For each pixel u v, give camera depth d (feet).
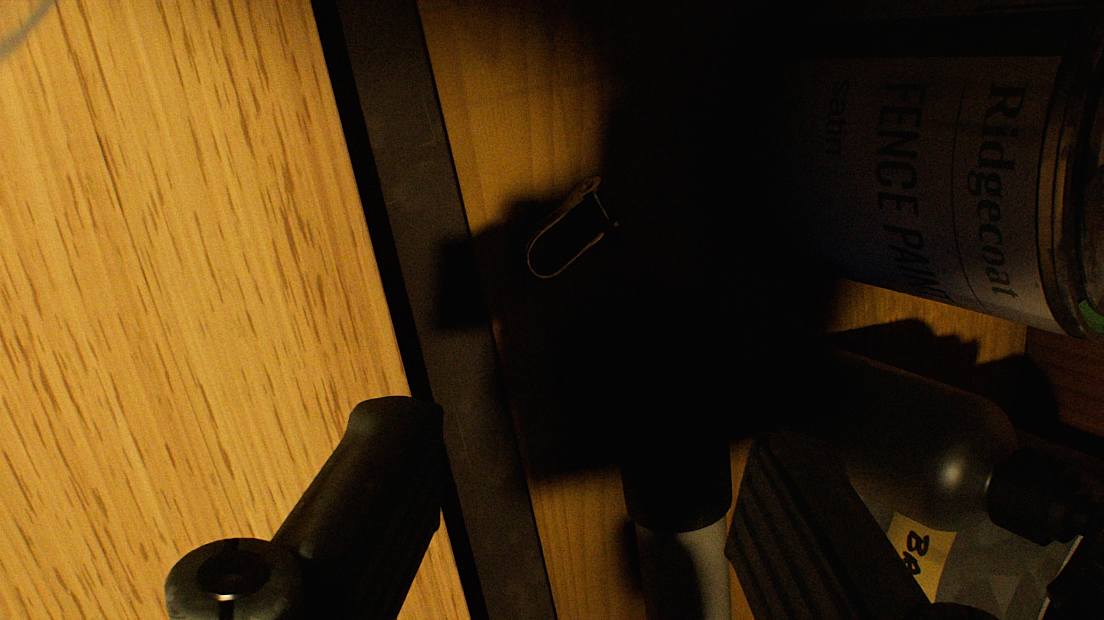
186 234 0.603
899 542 0.993
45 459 0.604
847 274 0.899
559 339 0.880
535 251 0.833
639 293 0.899
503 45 0.747
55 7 0.510
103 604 0.661
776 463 0.360
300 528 0.305
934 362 1.226
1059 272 0.610
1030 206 0.604
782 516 0.340
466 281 0.794
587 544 0.991
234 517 0.692
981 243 0.667
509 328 0.847
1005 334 1.311
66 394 0.597
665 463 0.856
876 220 0.765
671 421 0.835
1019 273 0.651
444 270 0.779
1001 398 1.368
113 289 0.591
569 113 0.801
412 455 0.355
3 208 0.537
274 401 0.677
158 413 0.635
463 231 0.776
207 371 0.644
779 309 1.021
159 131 0.570
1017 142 0.598
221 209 0.609
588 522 0.980
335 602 0.287
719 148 0.899
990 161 0.623
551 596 0.991
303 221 0.642
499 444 0.870
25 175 0.537
